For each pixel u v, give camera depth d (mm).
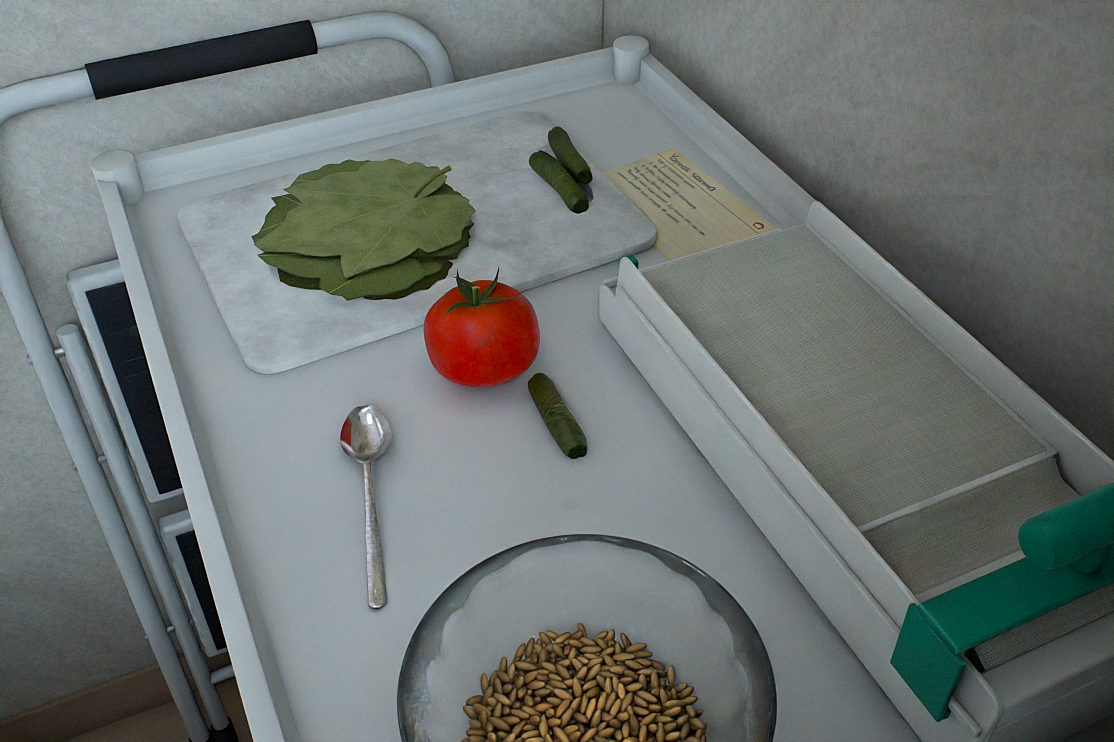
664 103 903
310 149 860
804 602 546
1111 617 458
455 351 628
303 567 565
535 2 1018
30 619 1218
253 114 968
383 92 1008
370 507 582
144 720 1374
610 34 1057
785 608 544
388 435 623
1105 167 569
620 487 603
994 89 624
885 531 511
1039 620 452
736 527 581
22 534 1142
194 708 1273
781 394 575
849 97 747
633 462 616
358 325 693
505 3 1005
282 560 568
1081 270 604
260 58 913
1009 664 442
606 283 682
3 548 1143
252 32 911
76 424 1021
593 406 649
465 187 806
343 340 682
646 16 980
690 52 927
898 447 547
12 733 1306
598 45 1075
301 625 539
